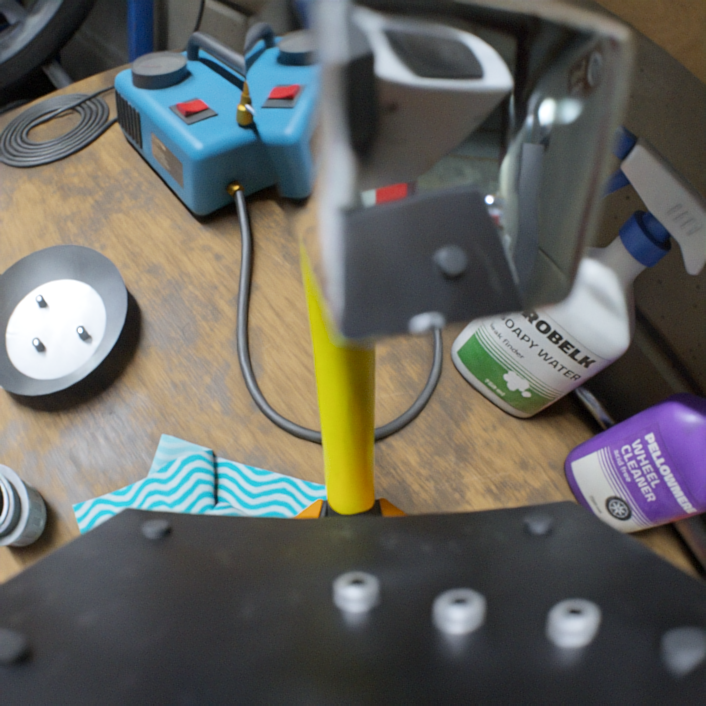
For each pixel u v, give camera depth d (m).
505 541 0.076
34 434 0.308
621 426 0.335
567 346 0.308
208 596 0.058
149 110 0.372
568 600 0.051
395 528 0.088
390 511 0.166
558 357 0.321
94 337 0.346
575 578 0.057
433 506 0.357
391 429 0.372
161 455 0.320
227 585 0.062
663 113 0.246
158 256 0.408
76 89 0.512
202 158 0.358
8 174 0.417
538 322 0.313
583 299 0.280
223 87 0.400
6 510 0.227
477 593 0.057
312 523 0.093
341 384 0.112
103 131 0.472
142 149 0.433
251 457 0.345
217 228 0.438
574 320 0.290
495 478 0.380
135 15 0.563
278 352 0.391
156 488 0.305
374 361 0.113
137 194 0.438
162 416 0.343
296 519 0.095
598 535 0.072
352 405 0.116
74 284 0.363
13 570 0.255
